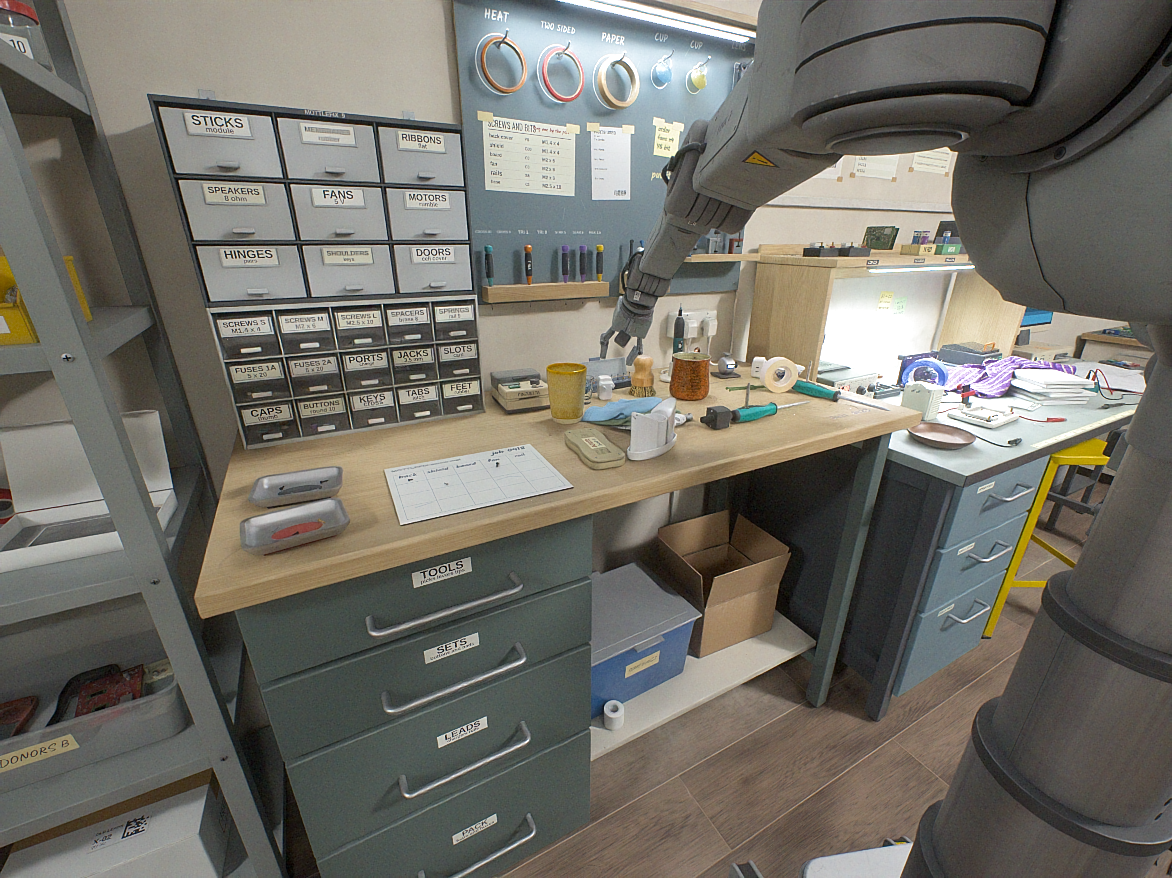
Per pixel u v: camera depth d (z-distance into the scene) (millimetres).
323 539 638
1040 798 437
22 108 707
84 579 660
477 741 846
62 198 805
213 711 775
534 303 1233
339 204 844
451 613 685
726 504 1830
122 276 868
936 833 559
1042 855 445
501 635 794
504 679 831
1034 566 2102
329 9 879
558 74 1070
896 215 1743
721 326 1538
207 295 817
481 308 1177
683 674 1354
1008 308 1858
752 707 1469
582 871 1089
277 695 650
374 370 1091
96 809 745
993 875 483
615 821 1182
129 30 779
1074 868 433
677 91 1206
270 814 1060
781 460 931
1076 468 2237
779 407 1091
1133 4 205
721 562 1637
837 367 1529
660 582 1398
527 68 1039
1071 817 423
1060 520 2443
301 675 662
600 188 1196
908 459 1199
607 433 985
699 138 542
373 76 939
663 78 1155
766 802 1223
